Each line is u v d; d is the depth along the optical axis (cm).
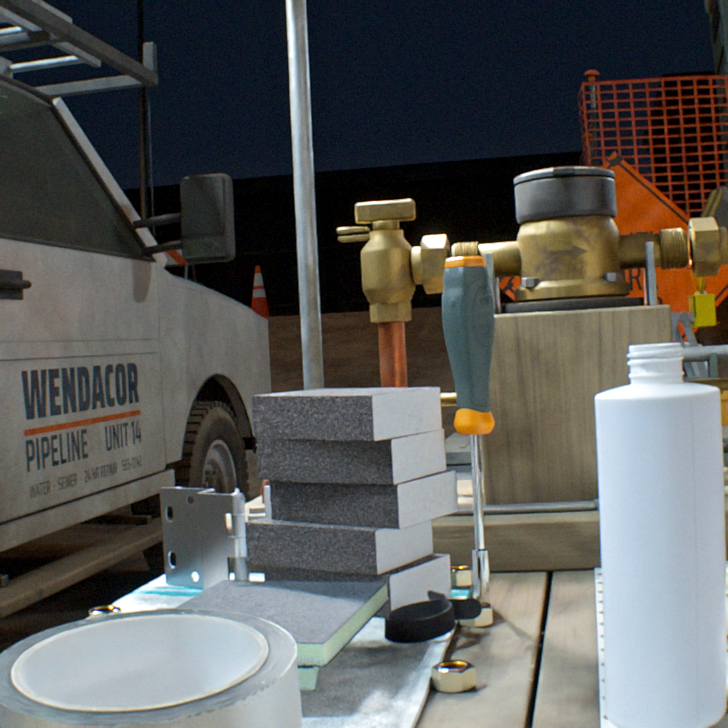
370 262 88.8
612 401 42.9
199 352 446.5
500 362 82.3
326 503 66.5
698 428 41.7
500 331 82.4
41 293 314.1
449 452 339.7
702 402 41.9
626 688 41.9
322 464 66.0
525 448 81.6
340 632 49.0
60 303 325.8
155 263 404.5
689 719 40.9
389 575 63.1
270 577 68.5
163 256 416.9
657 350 43.2
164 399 405.2
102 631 38.4
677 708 40.9
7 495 285.6
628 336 80.5
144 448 381.8
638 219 546.9
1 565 511.3
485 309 66.6
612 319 80.8
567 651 55.8
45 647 36.4
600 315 80.9
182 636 39.0
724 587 42.4
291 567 67.4
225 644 38.2
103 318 355.8
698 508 41.5
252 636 36.8
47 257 319.2
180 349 425.3
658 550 41.4
